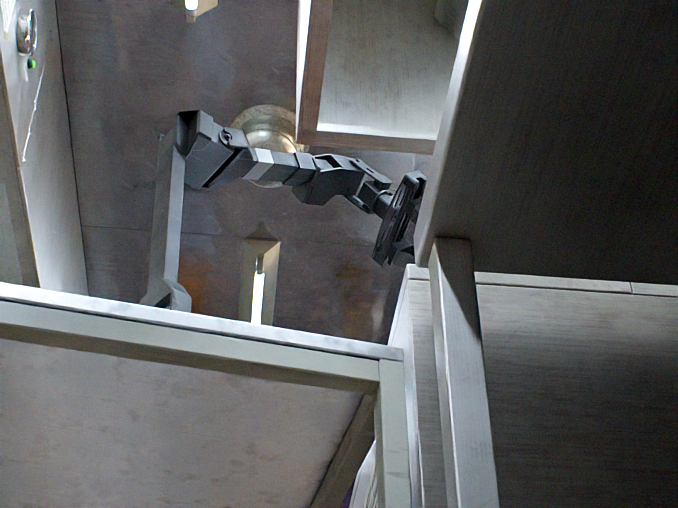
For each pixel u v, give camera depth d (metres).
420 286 1.072
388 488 0.931
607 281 1.109
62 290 3.295
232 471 1.167
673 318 1.091
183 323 0.968
